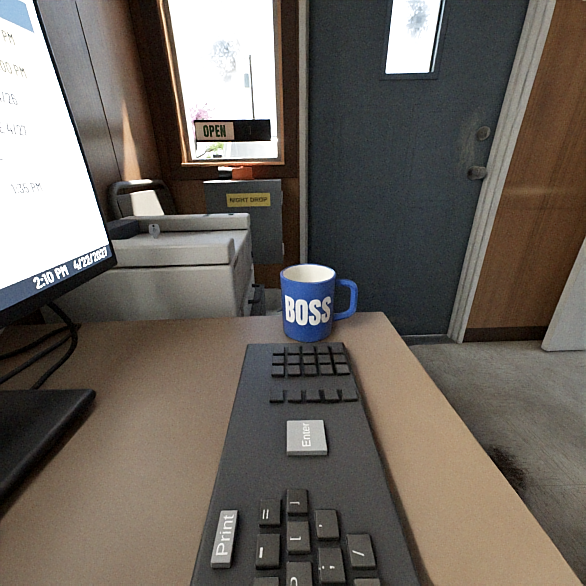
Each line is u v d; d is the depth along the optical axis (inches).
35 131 11.03
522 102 45.63
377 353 14.77
